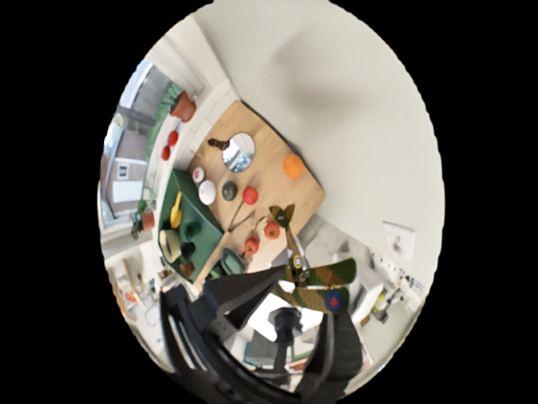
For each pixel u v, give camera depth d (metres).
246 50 0.105
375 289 0.428
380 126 0.059
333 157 0.230
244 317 0.057
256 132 0.401
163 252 0.370
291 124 0.292
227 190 0.376
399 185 0.064
